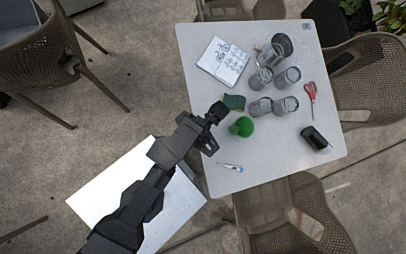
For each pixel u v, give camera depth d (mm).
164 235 669
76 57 759
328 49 873
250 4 1559
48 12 751
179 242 1194
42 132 1065
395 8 1076
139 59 1260
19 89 694
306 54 720
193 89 580
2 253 959
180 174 709
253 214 888
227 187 573
